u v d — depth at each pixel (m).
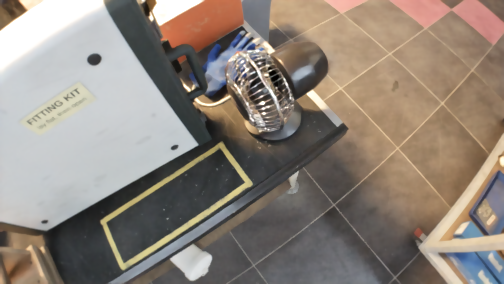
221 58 0.688
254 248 1.178
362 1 2.013
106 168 0.447
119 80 0.320
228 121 0.635
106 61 0.285
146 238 0.499
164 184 0.559
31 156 0.302
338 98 1.573
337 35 1.819
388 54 1.746
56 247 0.467
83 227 0.499
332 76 1.649
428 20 1.937
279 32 1.827
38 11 0.235
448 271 0.930
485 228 0.966
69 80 0.267
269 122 0.494
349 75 1.654
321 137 0.616
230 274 1.115
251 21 1.253
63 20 0.222
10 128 0.246
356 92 1.594
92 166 0.416
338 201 1.289
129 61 0.307
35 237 0.471
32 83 0.233
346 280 1.100
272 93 0.420
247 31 0.777
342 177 1.347
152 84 0.364
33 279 0.377
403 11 1.974
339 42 1.787
